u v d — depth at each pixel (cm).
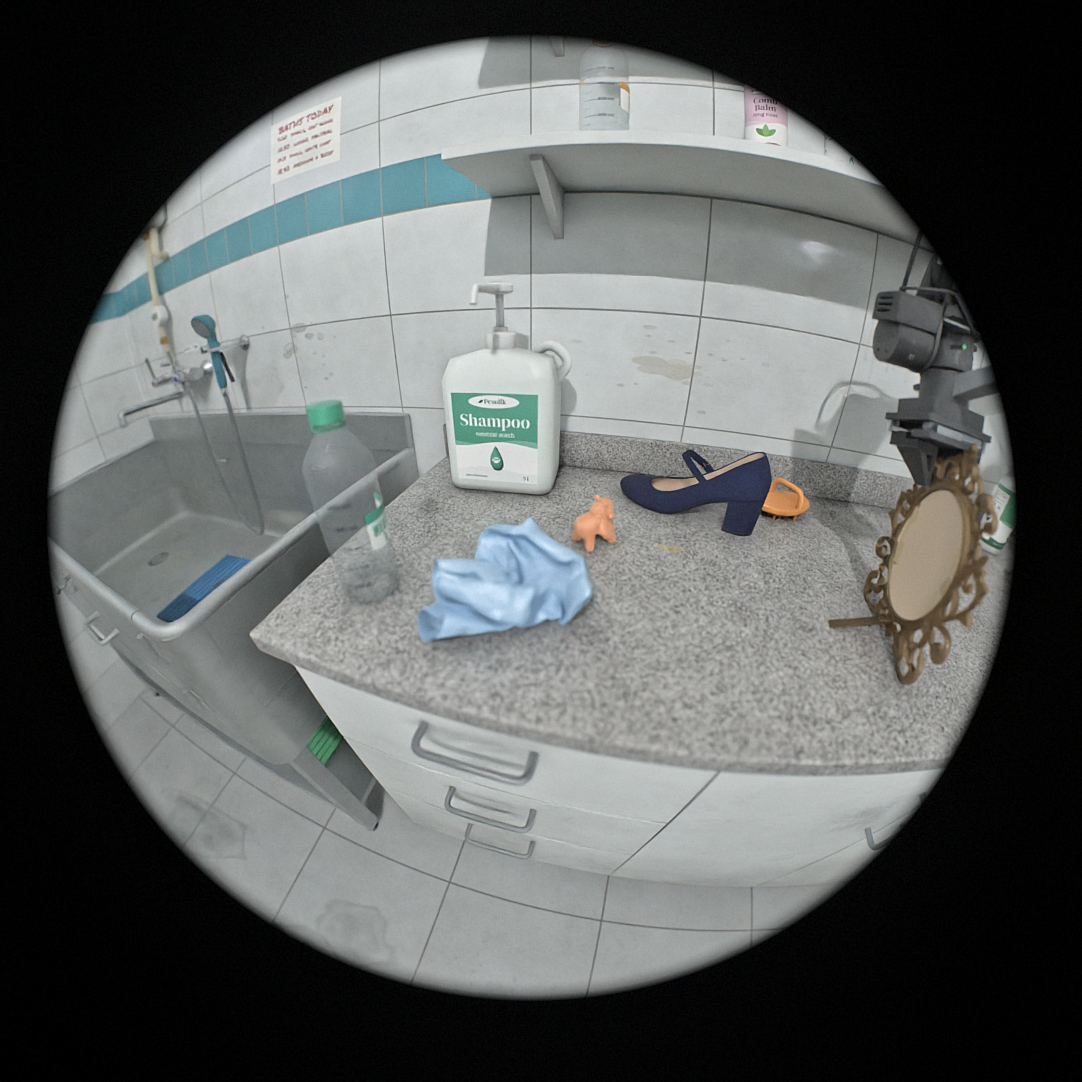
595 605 39.8
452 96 43.2
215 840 68.6
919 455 27.3
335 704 42.8
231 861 65.0
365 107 45.5
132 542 101.0
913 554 29.4
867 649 31.6
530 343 64.8
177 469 112.4
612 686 30.9
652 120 40.3
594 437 68.8
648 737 26.6
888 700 26.0
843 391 53.9
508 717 28.4
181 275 71.7
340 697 40.9
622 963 53.7
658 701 29.4
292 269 66.2
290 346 76.5
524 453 58.1
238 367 83.2
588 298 58.4
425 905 66.1
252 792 84.6
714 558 46.9
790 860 43.8
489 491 63.8
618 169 39.1
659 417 66.0
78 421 77.3
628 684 31.0
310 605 39.0
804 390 56.1
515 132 45.7
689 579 43.3
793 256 45.8
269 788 87.0
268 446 92.7
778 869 47.8
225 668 39.3
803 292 48.2
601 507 47.6
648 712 28.5
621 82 31.2
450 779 46.8
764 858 44.1
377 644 34.7
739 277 50.2
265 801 83.2
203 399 92.6
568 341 63.1
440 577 33.0
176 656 33.4
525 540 39.6
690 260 51.0
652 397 64.5
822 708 26.8
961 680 25.4
